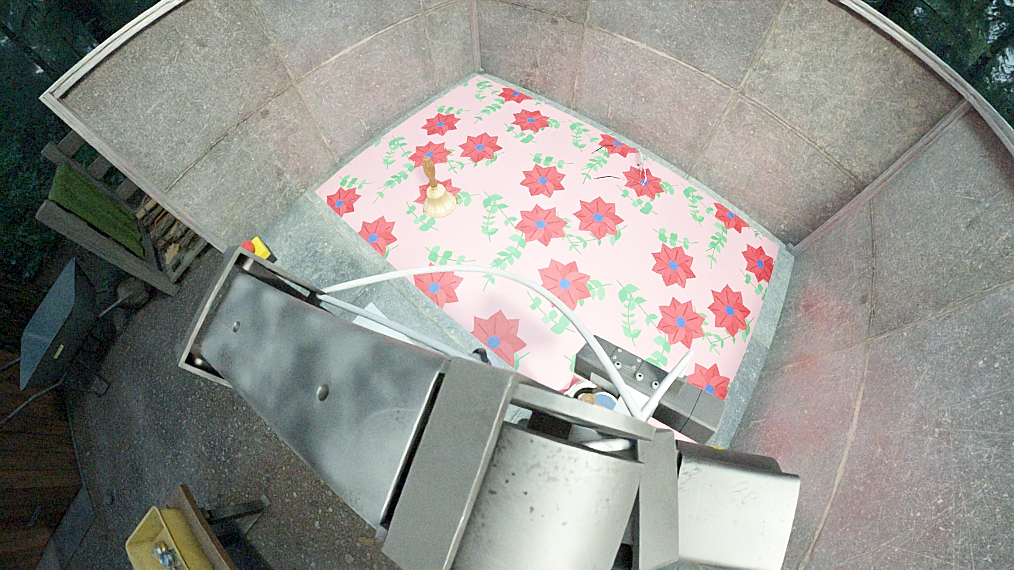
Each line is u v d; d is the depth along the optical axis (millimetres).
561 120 890
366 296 648
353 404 91
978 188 169
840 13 278
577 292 654
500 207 745
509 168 799
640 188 779
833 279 478
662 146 801
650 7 523
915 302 244
